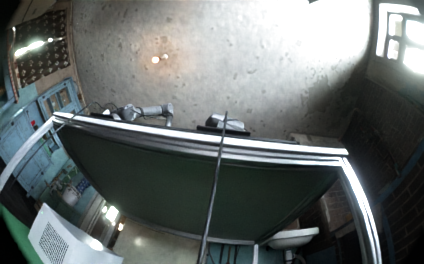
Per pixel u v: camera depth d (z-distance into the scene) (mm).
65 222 264
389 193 332
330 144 1790
